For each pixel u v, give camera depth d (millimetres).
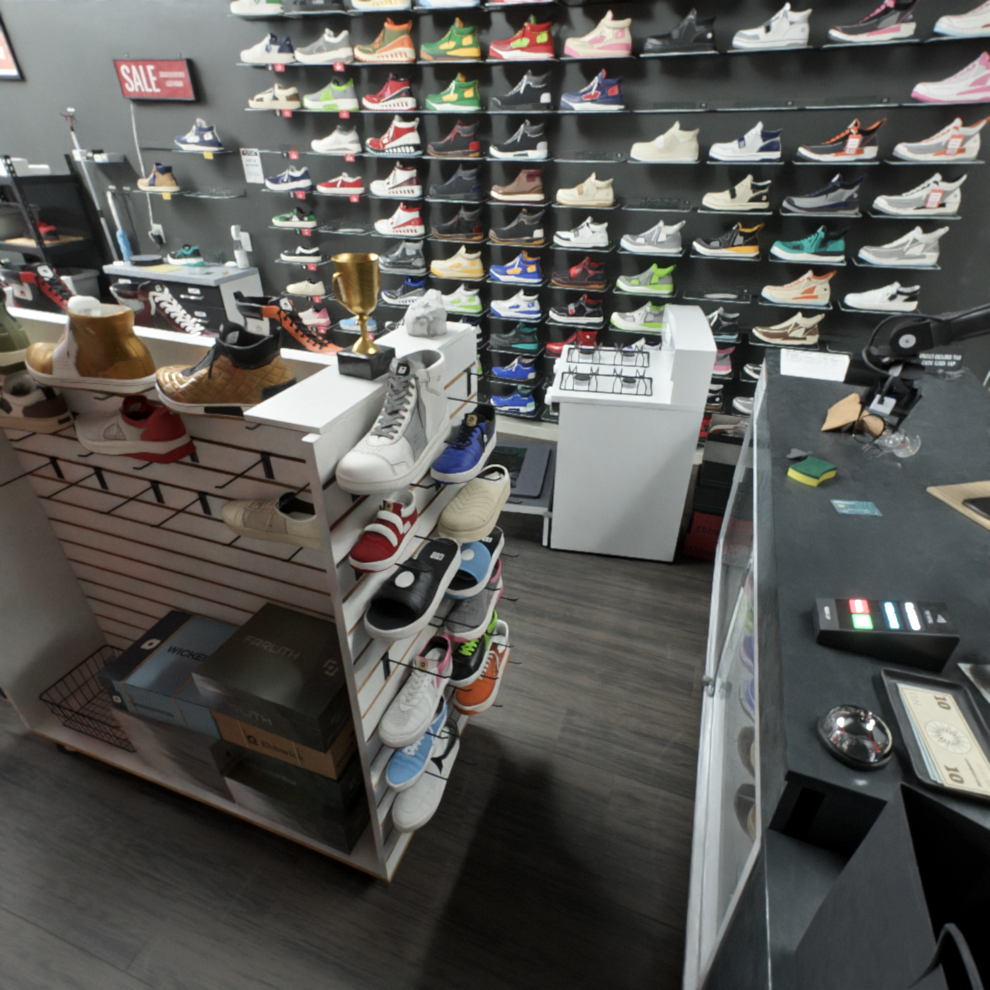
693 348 2265
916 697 863
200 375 1097
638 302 3372
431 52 2990
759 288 3126
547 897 1594
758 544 1446
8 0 3830
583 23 2846
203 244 4216
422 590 1076
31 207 4441
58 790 1852
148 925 1547
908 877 493
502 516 3132
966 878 544
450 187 3283
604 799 1820
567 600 2576
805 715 842
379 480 865
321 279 4021
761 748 978
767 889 774
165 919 1557
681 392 2348
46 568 1798
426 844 1706
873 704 860
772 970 704
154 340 1257
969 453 1516
